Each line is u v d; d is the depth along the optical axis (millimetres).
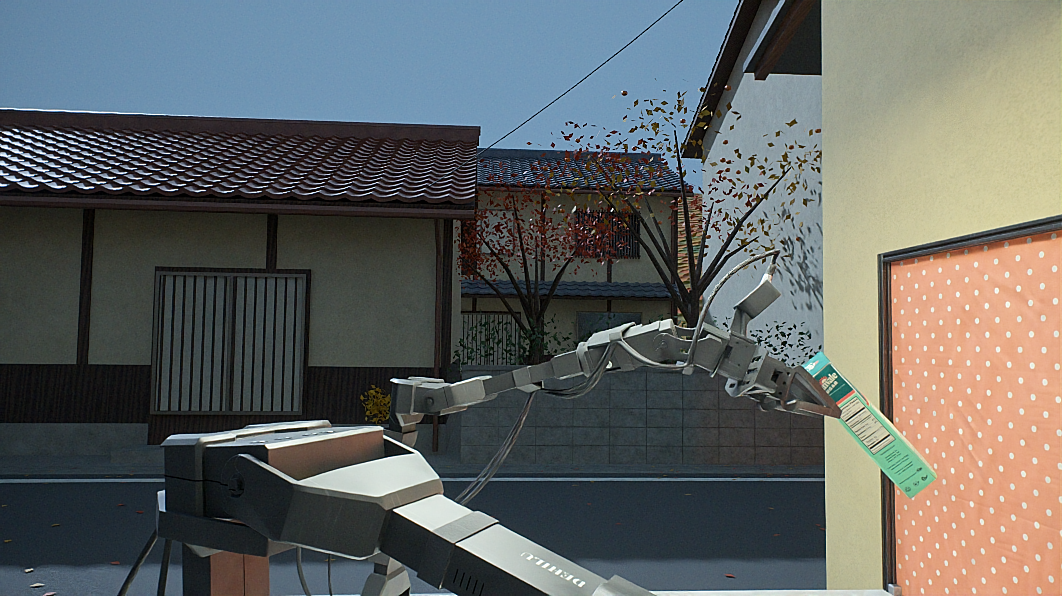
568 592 309
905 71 1688
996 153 1387
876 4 1818
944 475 1366
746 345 881
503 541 339
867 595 1491
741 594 1483
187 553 385
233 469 340
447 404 926
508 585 309
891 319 1541
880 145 1786
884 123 1770
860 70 1887
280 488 323
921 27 1630
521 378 929
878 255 1561
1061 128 1235
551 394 944
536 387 949
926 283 1428
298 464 352
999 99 1382
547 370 922
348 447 387
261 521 326
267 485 326
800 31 2511
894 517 1519
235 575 391
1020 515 1180
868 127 1842
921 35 1630
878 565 1766
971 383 1297
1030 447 1161
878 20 1807
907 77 1679
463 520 345
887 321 1545
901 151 1697
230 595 387
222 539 337
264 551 331
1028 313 1169
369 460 402
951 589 1343
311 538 325
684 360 873
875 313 1794
